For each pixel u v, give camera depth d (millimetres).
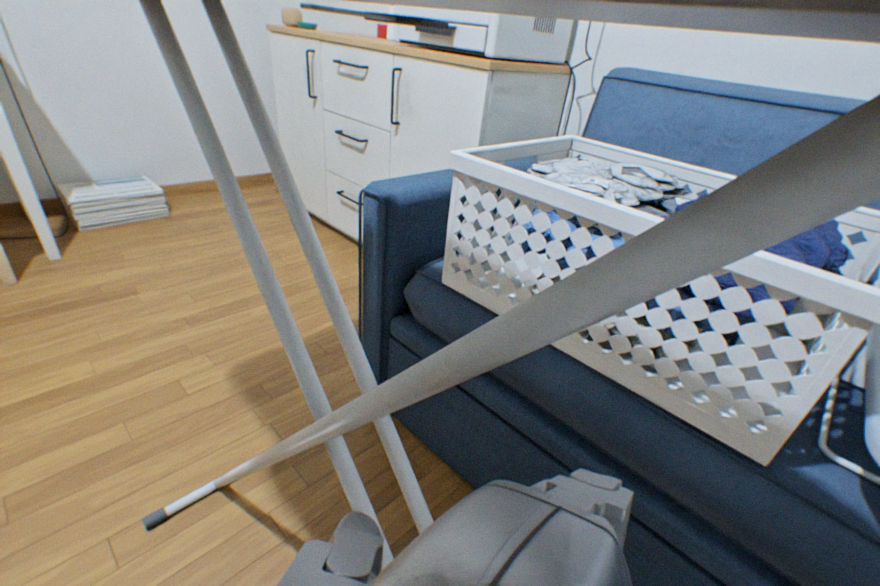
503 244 702
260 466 526
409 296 892
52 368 1110
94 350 1181
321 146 1791
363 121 1550
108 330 1257
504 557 66
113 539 779
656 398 601
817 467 542
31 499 825
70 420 983
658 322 565
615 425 633
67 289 1405
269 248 1800
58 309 1313
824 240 620
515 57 1186
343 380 1188
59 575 723
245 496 873
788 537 510
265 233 1917
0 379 1062
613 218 554
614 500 121
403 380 226
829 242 612
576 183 681
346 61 1513
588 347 652
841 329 437
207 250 1728
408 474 459
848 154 83
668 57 1192
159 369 1147
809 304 448
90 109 1813
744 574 553
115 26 1759
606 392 646
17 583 707
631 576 689
